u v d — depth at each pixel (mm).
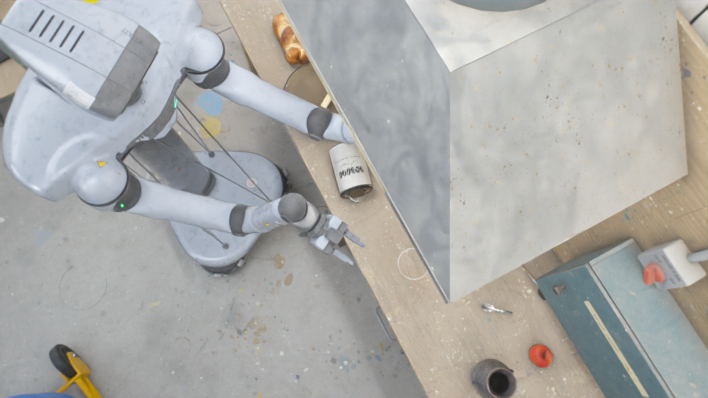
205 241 2400
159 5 1423
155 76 1366
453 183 878
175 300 2597
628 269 1288
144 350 2534
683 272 1122
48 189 1303
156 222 2699
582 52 864
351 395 2486
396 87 914
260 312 2584
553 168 932
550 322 1702
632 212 1263
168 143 1891
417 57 851
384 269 1744
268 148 2807
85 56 1138
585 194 976
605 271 1286
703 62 892
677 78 945
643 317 1258
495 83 835
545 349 1630
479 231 931
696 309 1211
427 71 842
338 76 1044
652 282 1191
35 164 1304
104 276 2626
